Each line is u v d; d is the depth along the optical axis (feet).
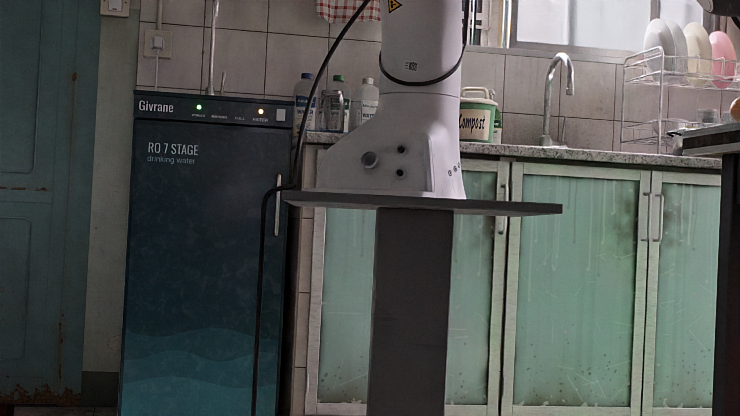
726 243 4.880
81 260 10.800
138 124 9.167
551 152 9.800
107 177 10.876
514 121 11.773
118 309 10.881
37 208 10.742
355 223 9.474
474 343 9.691
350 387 9.445
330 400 9.406
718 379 4.887
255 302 9.357
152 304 9.171
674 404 10.097
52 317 10.751
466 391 9.669
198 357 9.247
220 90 10.294
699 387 10.154
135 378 9.133
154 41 10.753
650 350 10.037
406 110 4.605
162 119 9.255
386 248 4.600
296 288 9.417
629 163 9.996
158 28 10.920
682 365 10.120
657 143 10.932
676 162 10.062
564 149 9.828
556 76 11.883
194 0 11.057
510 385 9.742
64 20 10.814
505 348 9.736
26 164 10.726
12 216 10.691
